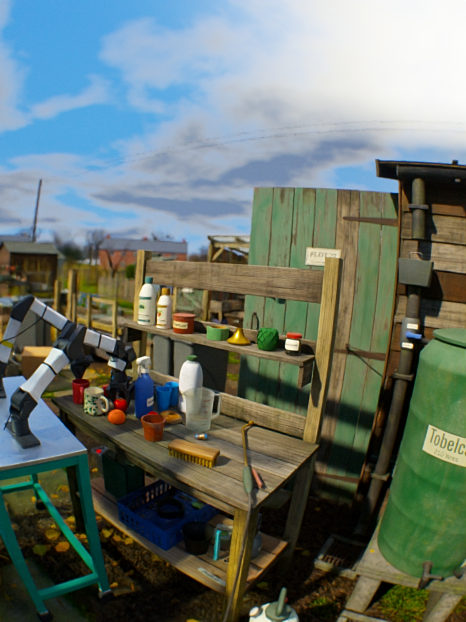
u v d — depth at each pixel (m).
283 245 2.064
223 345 1.362
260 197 2.096
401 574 0.993
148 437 1.198
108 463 1.527
